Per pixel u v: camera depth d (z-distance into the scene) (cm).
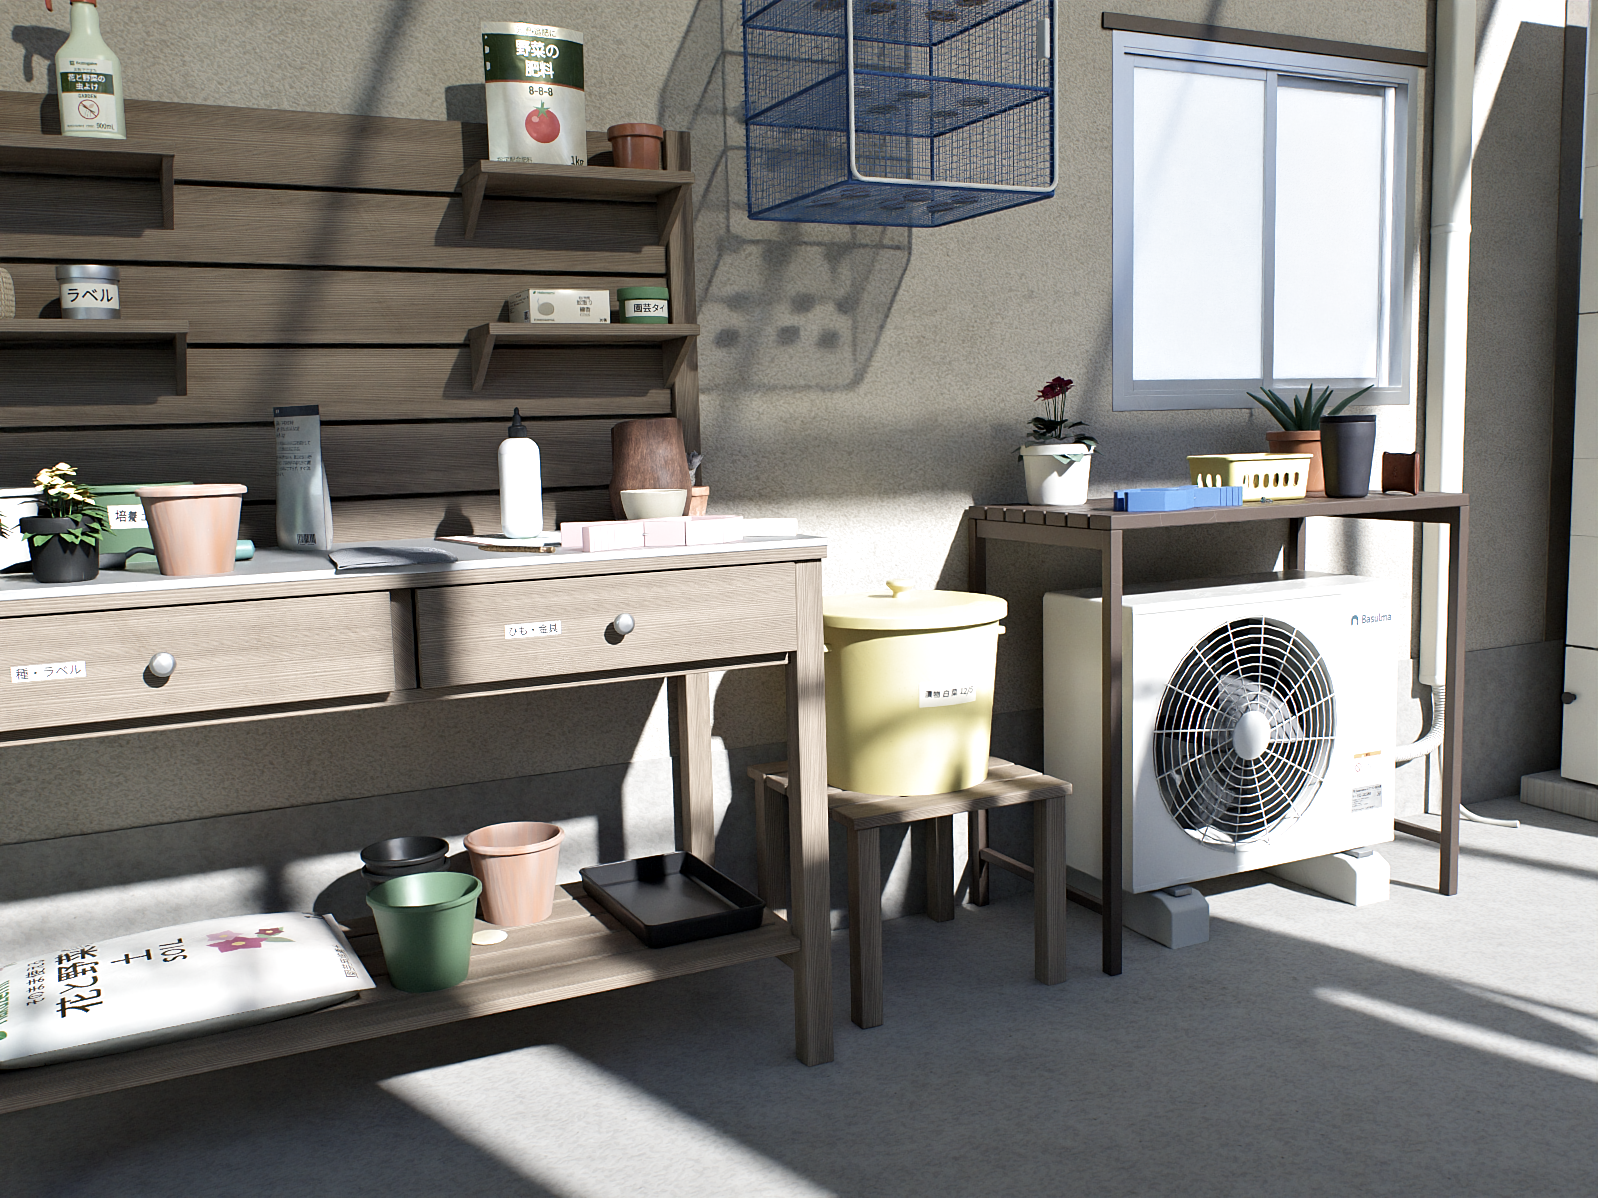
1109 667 239.9
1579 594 333.1
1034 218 277.2
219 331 211.8
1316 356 318.2
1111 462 291.0
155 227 206.8
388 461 224.3
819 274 258.1
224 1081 214.8
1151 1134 191.6
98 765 213.8
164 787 218.1
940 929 271.3
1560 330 345.6
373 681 179.9
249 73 213.7
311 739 227.0
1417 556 332.4
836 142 251.7
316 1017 188.7
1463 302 321.8
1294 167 310.2
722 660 203.7
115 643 166.5
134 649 167.5
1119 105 283.1
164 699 169.5
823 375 260.4
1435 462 326.0
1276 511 252.4
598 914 227.2
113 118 194.3
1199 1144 188.6
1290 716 281.3
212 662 171.4
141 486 192.3
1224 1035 221.6
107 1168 189.9
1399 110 319.3
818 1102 203.1
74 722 165.5
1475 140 327.7
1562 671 378.9
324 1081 213.9
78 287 193.1
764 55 244.2
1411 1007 230.1
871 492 267.2
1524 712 353.3
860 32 248.0
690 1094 206.6
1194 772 274.8
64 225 201.7
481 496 231.3
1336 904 279.3
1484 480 339.9
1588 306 325.7
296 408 208.8
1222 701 280.3
